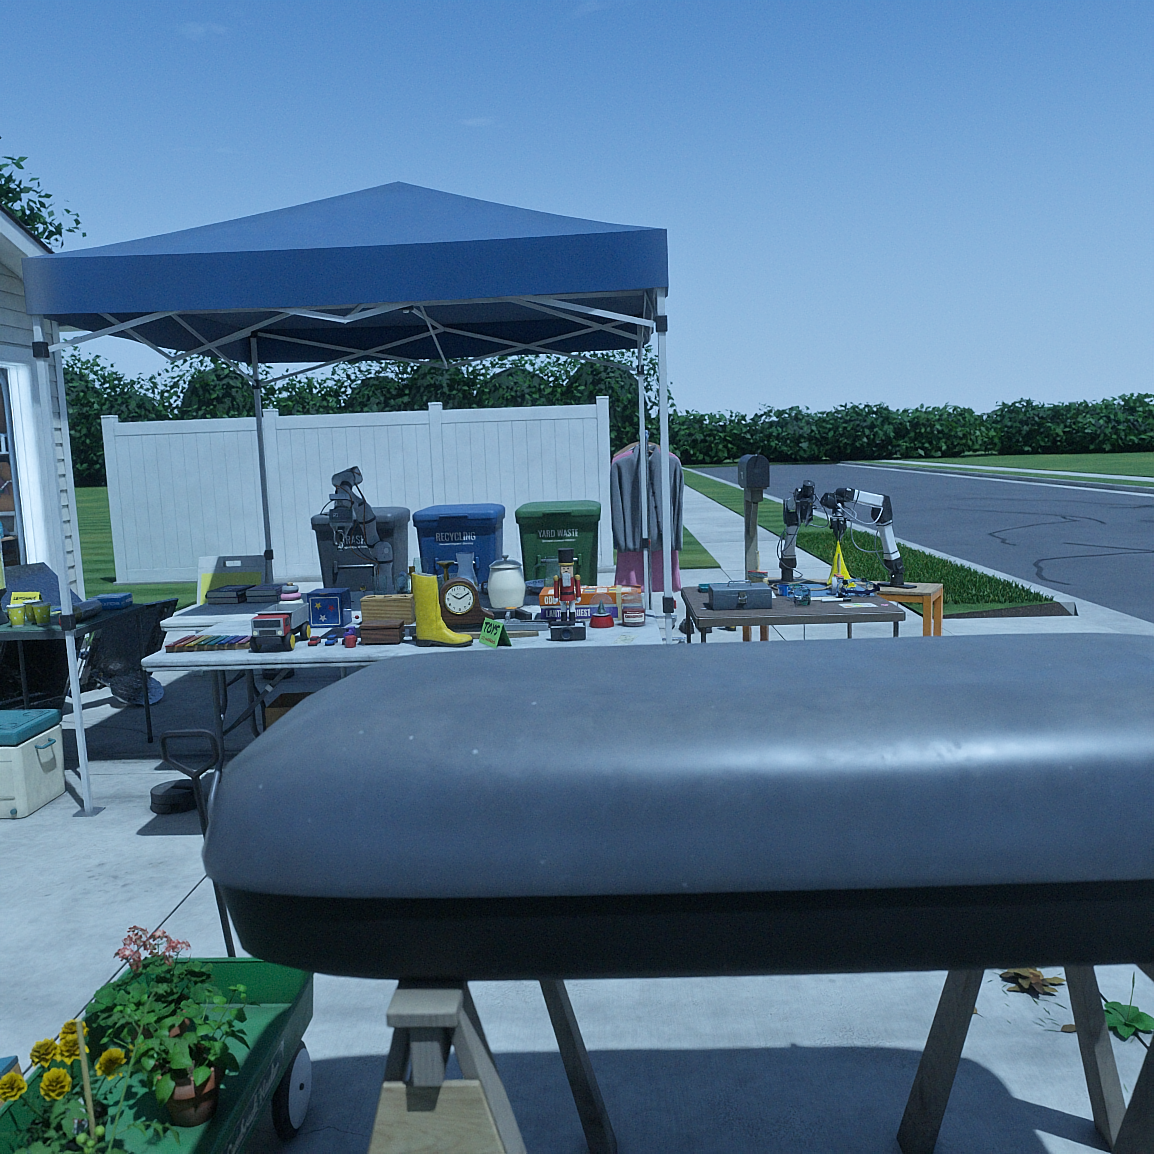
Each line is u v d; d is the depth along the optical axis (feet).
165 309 12.260
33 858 11.751
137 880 11.064
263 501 20.517
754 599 13.676
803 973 4.174
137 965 6.382
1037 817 3.941
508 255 12.068
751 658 5.163
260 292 12.188
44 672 18.823
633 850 3.978
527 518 22.568
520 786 4.030
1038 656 4.977
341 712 4.488
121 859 11.661
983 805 3.951
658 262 12.043
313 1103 7.152
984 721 4.148
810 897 4.001
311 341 20.105
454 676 4.996
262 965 7.231
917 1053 7.493
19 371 22.842
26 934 9.843
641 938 4.067
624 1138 6.690
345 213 14.535
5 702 17.695
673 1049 7.671
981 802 3.953
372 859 4.018
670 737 4.161
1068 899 3.986
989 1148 6.443
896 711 4.207
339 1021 8.196
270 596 15.311
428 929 4.082
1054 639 5.370
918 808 3.958
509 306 19.345
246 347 19.991
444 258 12.098
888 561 16.130
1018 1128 6.618
